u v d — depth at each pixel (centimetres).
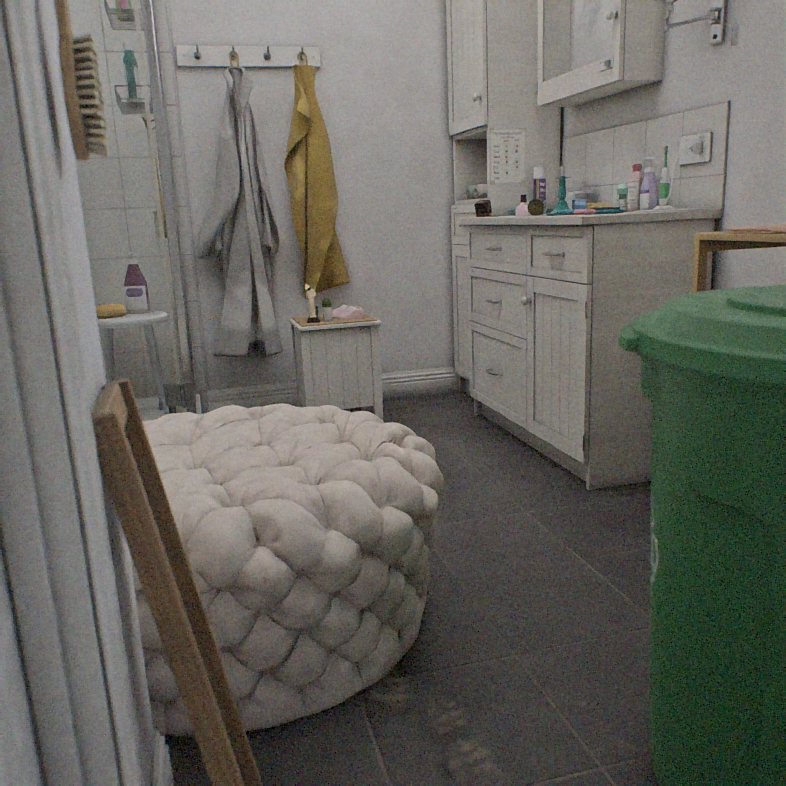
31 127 62.4
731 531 89.3
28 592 68.4
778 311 89.3
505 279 277.9
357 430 166.9
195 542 120.4
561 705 135.2
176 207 321.1
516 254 267.9
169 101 311.7
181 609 85.9
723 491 87.4
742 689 92.5
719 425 86.2
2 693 62.9
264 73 319.7
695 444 90.1
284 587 122.3
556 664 147.4
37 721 71.2
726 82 219.1
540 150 312.6
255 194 316.5
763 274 212.8
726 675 94.1
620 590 174.6
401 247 351.9
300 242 327.5
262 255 321.6
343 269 340.2
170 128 314.0
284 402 351.9
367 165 339.4
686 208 241.1
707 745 99.1
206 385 341.2
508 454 274.8
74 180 90.9
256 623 124.5
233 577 119.3
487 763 121.8
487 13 294.6
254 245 316.5
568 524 212.0
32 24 64.1
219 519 122.3
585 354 226.2
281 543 121.7
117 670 75.2
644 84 254.8
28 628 69.1
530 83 305.2
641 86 258.9
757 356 79.6
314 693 134.4
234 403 345.9
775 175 204.7
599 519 214.5
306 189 325.8
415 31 332.1
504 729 129.6
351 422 174.8
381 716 134.4
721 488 87.6
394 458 149.8
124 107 254.3
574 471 251.2
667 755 108.7
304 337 304.1
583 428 231.9
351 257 346.8
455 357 366.9
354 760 123.8
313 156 319.9
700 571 94.9
